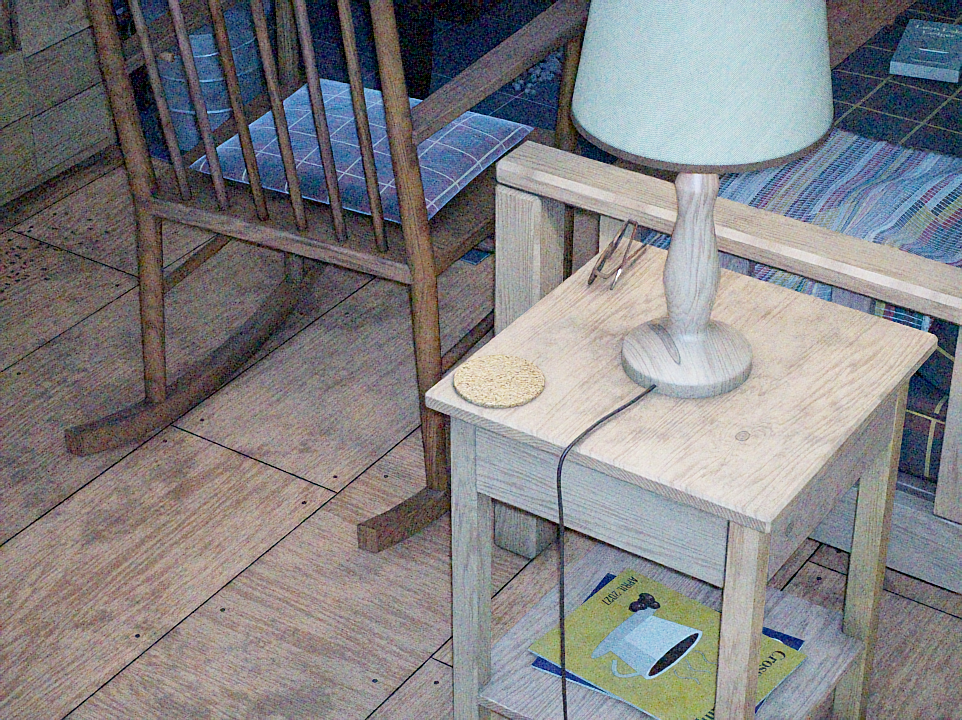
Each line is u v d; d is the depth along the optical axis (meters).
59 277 3.653
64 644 2.836
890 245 2.699
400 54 2.617
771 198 2.957
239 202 2.996
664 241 2.855
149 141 4.079
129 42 2.925
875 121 3.227
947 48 3.392
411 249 2.811
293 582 2.946
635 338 2.342
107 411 3.304
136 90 4.177
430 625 2.867
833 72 3.387
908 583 2.942
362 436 3.245
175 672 2.788
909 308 2.429
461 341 3.006
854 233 2.733
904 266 2.454
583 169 2.660
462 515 2.385
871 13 4.597
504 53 2.897
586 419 2.254
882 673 2.784
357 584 2.942
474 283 3.632
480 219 2.956
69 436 3.057
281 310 3.480
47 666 2.799
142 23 2.797
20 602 2.911
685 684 2.520
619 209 2.601
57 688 2.762
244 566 2.977
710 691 2.510
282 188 2.985
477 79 2.825
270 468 3.175
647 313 2.436
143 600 2.914
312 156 3.015
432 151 3.033
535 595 2.921
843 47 4.449
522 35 2.949
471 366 2.331
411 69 4.175
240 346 3.391
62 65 3.828
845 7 4.625
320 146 2.791
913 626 2.864
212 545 3.017
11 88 3.735
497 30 4.516
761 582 2.201
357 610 2.894
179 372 3.398
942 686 2.762
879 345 2.377
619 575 2.695
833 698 2.743
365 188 2.949
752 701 2.294
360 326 3.515
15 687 2.764
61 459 3.196
